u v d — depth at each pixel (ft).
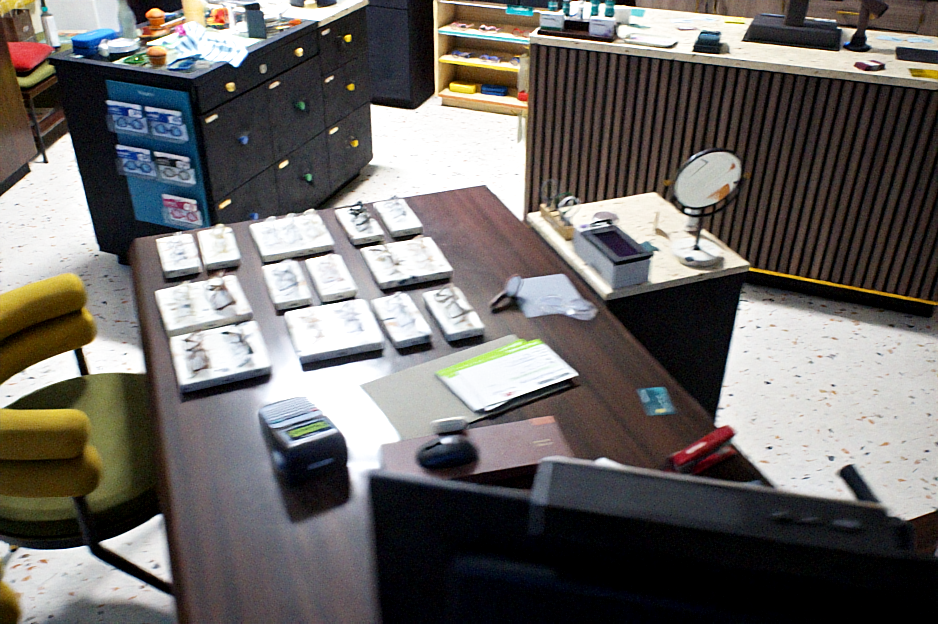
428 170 14.975
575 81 11.240
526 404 5.668
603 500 2.501
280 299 6.595
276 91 11.562
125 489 6.220
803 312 11.223
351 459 5.215
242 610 4.291
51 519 6.012
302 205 12.784
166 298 6.596
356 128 13.845
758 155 10.768
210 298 6.600
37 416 5.509
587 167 11.734
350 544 4.654
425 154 15.573
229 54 10.689
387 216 7.792
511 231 7.727
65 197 13.967
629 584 2.733
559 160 11.829
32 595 7.376
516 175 14.822
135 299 6.917
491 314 6.578
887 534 2.396
